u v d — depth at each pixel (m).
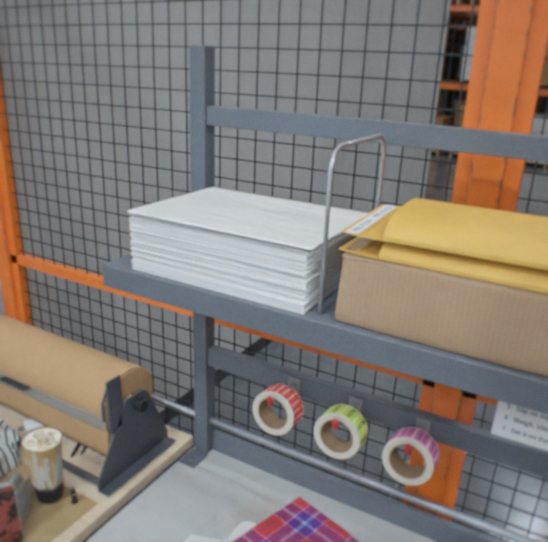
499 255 0.725
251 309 0.918
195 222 0.948
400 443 1.078
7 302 1.957
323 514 1.315
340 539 1.244
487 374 0.751
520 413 1.038
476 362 0.761
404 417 1.167
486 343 0.753
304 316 0.880
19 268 1.894
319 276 0.910
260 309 0.909
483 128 1.023
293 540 1.234
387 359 0.821
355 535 1.260
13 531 1.175
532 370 0.732
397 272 0.789
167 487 1.381
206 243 0.940
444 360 0.776
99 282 1.702
